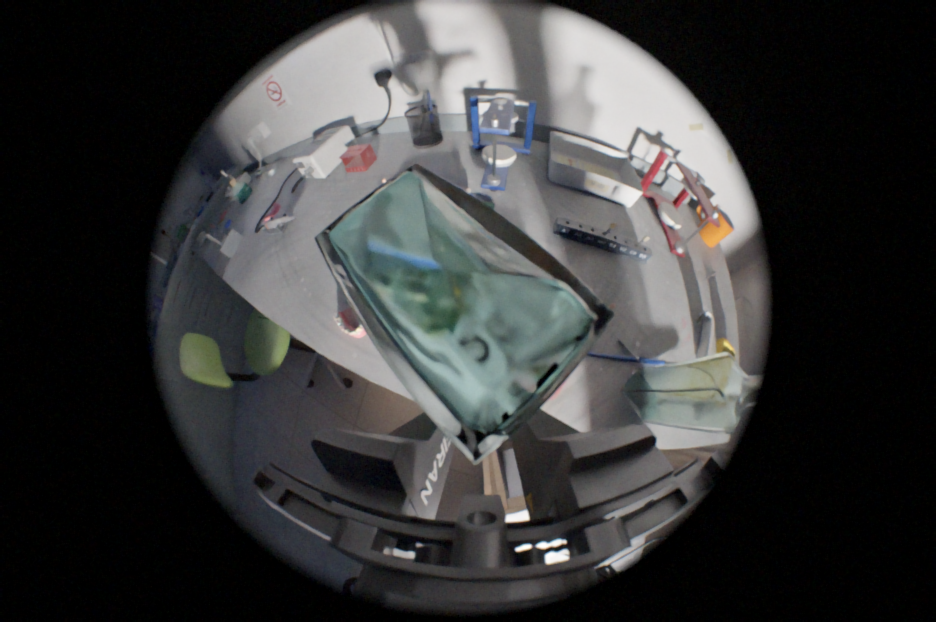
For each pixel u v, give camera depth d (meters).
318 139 0.395
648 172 0.266
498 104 0.239
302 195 0.438
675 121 0.167
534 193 0.340
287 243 0.375
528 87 0.287
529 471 0.061
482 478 0.812
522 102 0.265
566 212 0.319
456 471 0.838
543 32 0.143
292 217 0.372
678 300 0.242
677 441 0.164
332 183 0.428
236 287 0.364
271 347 0.599
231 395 0.948
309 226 0.381
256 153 0.591
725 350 0.174
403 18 0.145
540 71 0.238
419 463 0.053
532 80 0.266
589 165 0.359
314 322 0.297
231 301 0.952
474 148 0.407
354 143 0.453
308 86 0.306
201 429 0.563
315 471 0.851
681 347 0.216
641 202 0.319
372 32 0.174
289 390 1.047
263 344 0.609
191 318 0.610
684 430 0.167
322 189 0.427
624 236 0.294
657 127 0.213
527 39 0.171
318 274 0.329
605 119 0.279
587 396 0.223
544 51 0.187
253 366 0.579
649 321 0.241
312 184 0.449
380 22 0.148
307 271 0.336
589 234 0.277
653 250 0.279
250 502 0.665
